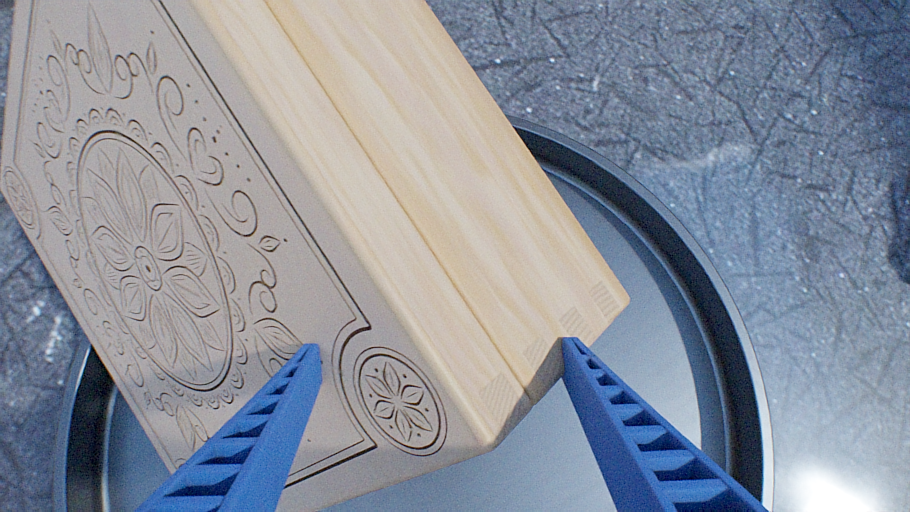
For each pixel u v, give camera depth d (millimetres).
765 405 325
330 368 149
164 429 242
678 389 357
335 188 129
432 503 333
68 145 201
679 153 410
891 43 445
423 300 130
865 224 400
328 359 148
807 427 359
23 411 344
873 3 456
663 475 97
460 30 432
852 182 409
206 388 200
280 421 111
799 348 373
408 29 177
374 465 152
